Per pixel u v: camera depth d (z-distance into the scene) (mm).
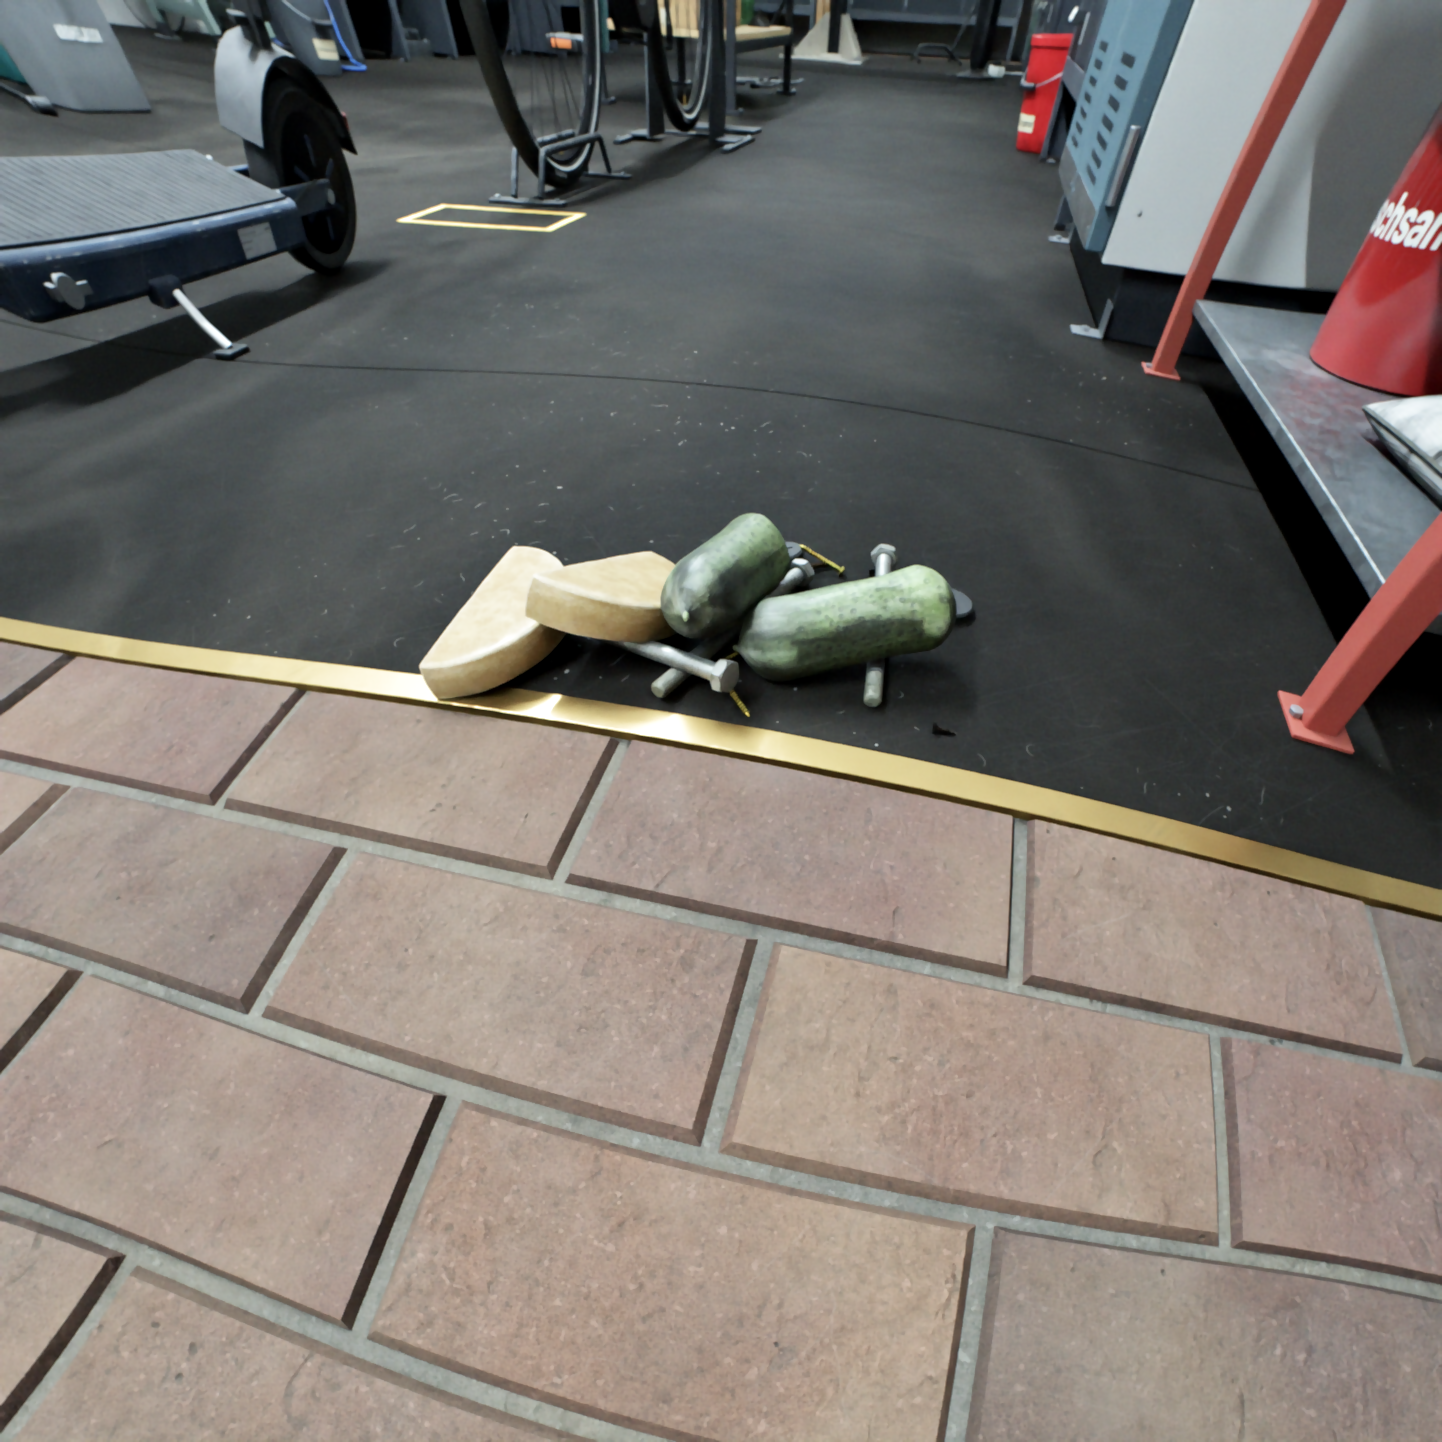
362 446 712
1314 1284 284
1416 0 781
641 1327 276
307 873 391
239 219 915
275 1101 317
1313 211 888
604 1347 270
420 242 1297
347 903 381
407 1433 246
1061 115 2331
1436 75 809
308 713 464
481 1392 263
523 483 651
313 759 440
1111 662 525
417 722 460
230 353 879
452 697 469
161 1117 308
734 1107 333
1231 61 818
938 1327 279
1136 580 599
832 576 566
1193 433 836
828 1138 323
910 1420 258
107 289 794
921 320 1039
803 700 480
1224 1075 348
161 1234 279
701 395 792
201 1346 257
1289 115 837
